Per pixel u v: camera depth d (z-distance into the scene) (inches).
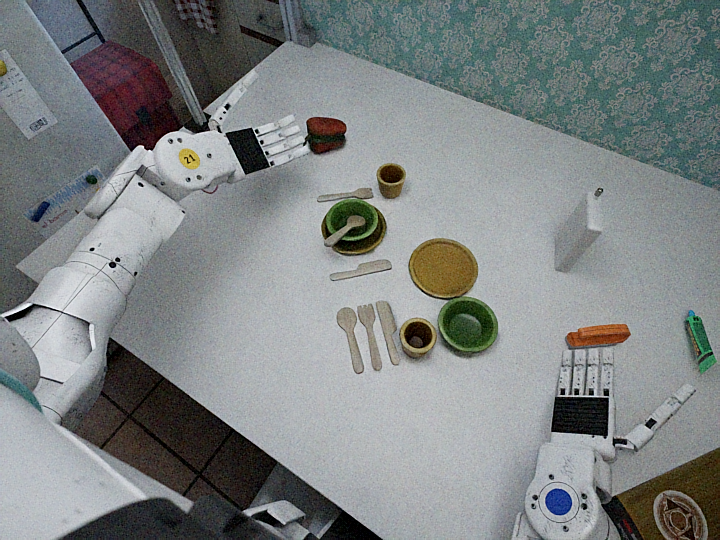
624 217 32.16
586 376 26.01
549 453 20.17
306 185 34.30
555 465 19.58
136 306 28.94
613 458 20.85
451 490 22.95
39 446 3.72
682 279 29.36
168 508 3.53
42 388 14.57
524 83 35.38
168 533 3.32
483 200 33.22
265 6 57.67
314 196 33.69
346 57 43.01
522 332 27.54
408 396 25.56
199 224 32.44
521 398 25.39
